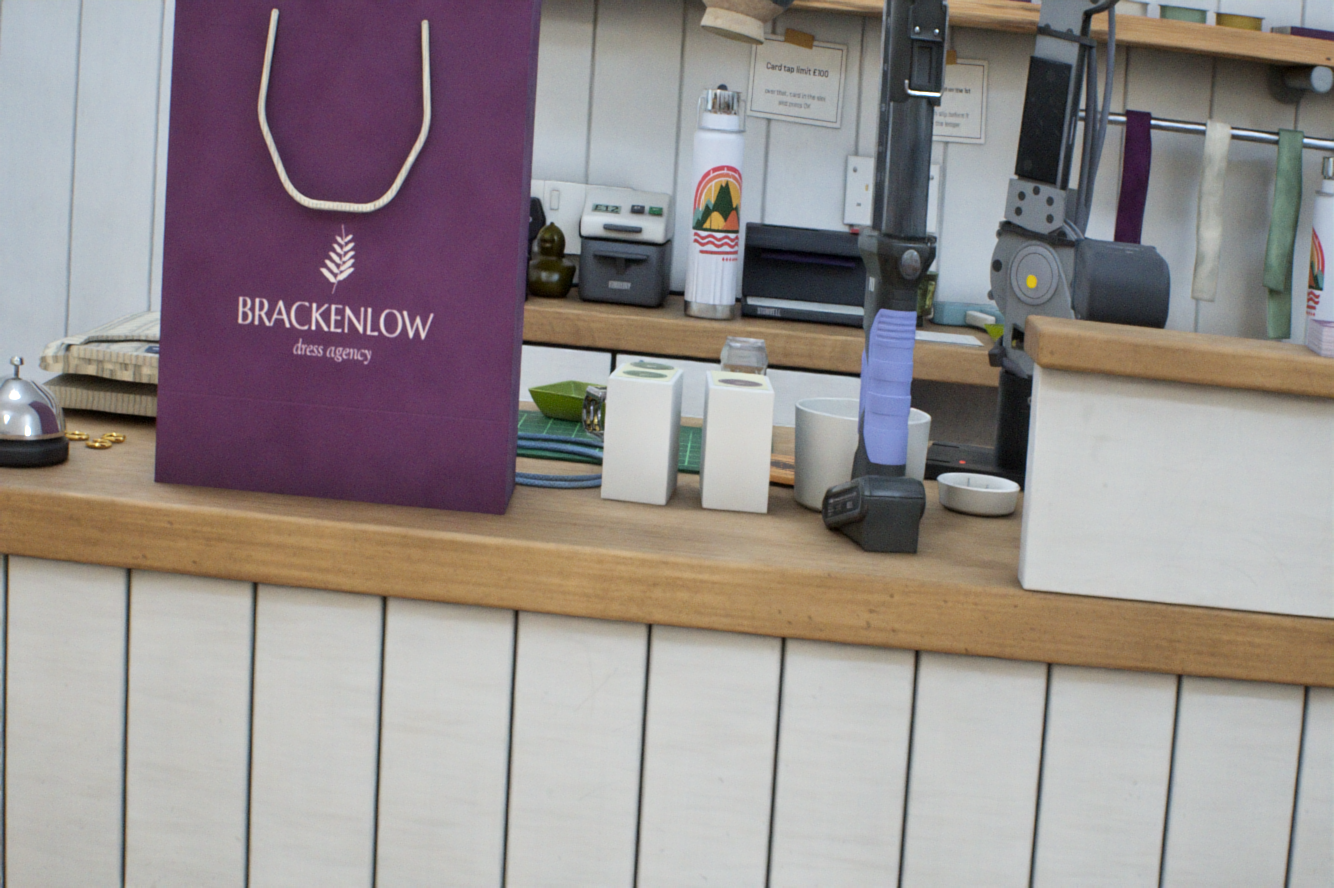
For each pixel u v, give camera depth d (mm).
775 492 1798
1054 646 1533
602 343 3141
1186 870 1564
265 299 1594
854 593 1533
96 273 3536
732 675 1558
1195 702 1550
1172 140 3460
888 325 1602
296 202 1587
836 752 1562
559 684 1563
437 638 1562
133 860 1588
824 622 1536
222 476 1609
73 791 1583
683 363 3141
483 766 1571
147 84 3500
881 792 1564
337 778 1576
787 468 1858
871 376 1615
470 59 1576
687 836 1572
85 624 1569
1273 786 1555
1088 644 1532
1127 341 1491
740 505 1706
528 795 1572
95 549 1547
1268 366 1489
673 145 3486
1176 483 1518
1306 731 1552
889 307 1600
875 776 1563
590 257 3241
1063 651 1533
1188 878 1565
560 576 1538
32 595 1568
